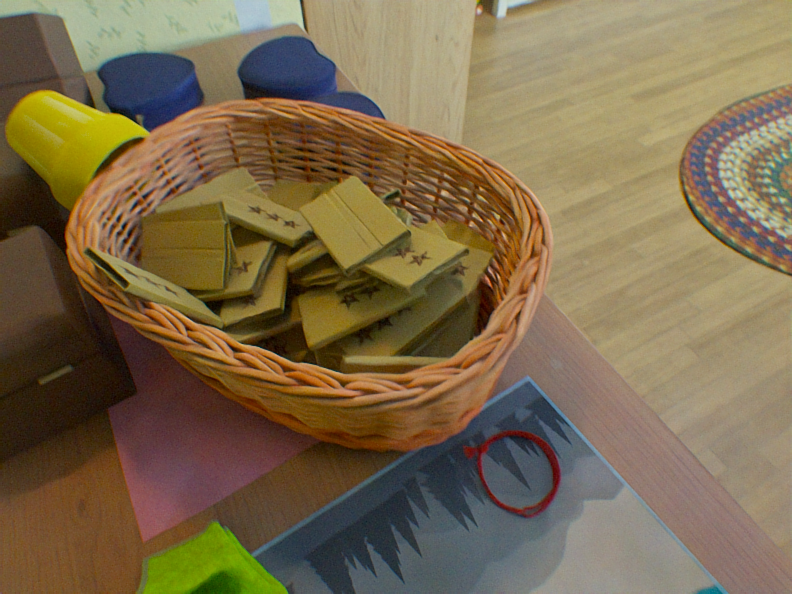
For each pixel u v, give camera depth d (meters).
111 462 0.451
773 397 1.310
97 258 0.388
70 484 0.440
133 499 0.431
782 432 1.253
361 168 0.537
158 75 0.745
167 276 0.473
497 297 0.497
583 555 0.400
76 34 0.844
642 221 1.698
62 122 0.461
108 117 0.472
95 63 0.886
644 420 0.469
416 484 0.435
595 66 2.290
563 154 1.915
